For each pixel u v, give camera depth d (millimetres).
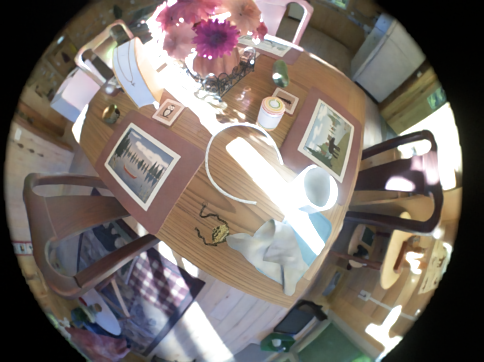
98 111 361
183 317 872
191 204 306
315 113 343
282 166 321
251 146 328
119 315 795
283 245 273
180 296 909
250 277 278
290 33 1564
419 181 165
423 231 99
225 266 283
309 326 828
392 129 1239
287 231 275
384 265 360
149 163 316
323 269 956
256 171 318
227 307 907
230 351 776
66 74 1574
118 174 311
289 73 377
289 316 867
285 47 407
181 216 301
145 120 337
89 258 917
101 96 378
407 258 280
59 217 155
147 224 291
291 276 266
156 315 850
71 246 925
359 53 989
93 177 400
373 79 978
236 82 345
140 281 918
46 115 642
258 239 267
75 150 1155
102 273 161
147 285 915
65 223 164
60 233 134
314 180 288
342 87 380
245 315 889
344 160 320
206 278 957
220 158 323
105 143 334
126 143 326
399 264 308
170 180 309
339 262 960
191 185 313
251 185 313
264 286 273
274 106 262
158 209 298
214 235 293
